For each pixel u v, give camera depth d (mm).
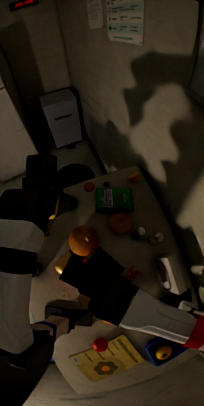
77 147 1733
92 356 412
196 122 269
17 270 151
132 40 235
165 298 482
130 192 636
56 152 1733
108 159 1233
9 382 702
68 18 338
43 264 574
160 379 365
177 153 409
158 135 464
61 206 373
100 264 369
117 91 561
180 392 183
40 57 825
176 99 287
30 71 948
